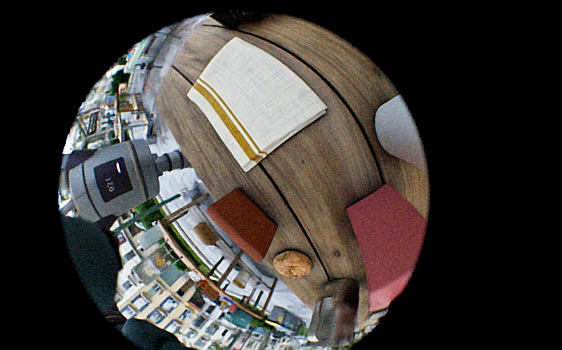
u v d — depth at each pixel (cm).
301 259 18.0
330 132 10.1
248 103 12.8
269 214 19.9
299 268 18.5
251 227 16.2
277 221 19.7
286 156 14.3
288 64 8.0
